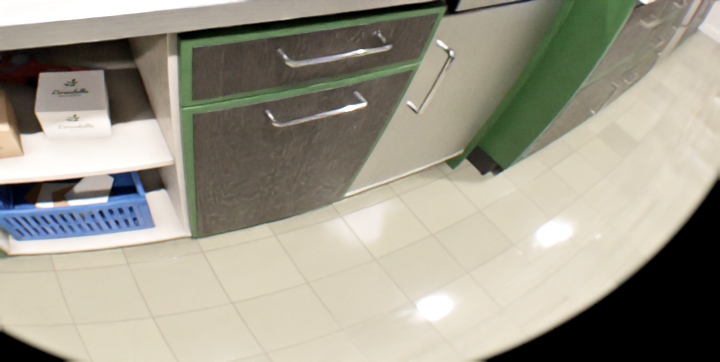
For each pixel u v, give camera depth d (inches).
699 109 60.14
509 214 41.50
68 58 35.23
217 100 22.24
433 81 31.75
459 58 31.28
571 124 47.97
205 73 20.58
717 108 59.79
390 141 35.74
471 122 41.93
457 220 41.26
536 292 28.74
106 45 37.88
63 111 24.95
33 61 32.12
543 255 34.16
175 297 29.56
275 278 33.34
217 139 24.33
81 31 16.00
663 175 43.76
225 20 18.52
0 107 23.98
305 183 33.09
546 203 42.60
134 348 22.25
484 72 35.05
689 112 59.46
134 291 29.37
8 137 22.63
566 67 37.40
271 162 28.48
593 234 35.76
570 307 25.02
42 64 31.98
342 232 39.84
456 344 23.54
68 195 35.05
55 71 31.46
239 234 38.66
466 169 49.63
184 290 30.60
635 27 35.00
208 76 20.78
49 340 20.43
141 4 16.98
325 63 23.65
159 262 33.59
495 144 46.61
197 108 22.05
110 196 36.37
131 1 17.12
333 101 26.38
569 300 26.16
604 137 54.67
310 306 29.96
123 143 27.23
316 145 29.27
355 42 23.55
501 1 29.27
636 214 37.30
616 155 50.17
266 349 24.27
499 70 36.37
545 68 39.95
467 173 48.92
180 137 24.10
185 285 31.24
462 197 44.86
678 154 47.89
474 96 37.48
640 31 37.68
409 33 25.12
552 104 39.01
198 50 19.52
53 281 28.05
